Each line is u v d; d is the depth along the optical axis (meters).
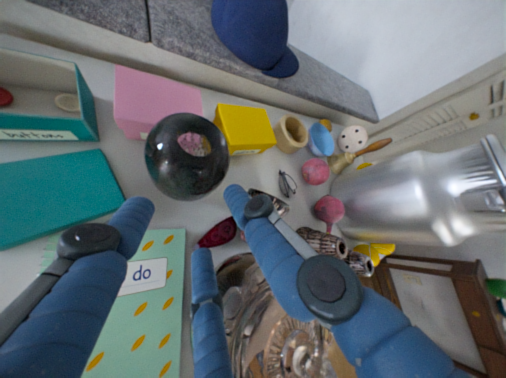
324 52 0.900
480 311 0.954
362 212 0.383
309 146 0.443
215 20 0.294
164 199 0.244
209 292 0.088
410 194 0.306
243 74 0.337
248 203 0.075
